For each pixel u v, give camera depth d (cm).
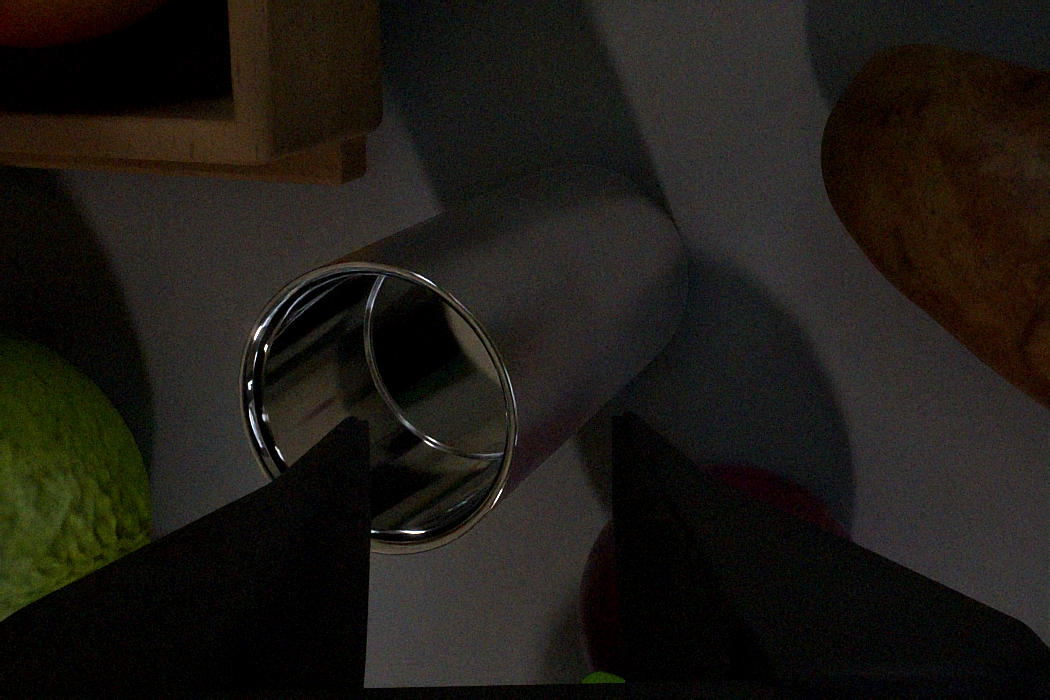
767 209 32.3
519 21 33.0
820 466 33.3
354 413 28.3
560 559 36.0
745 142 32.1
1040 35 29.6
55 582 33.7
